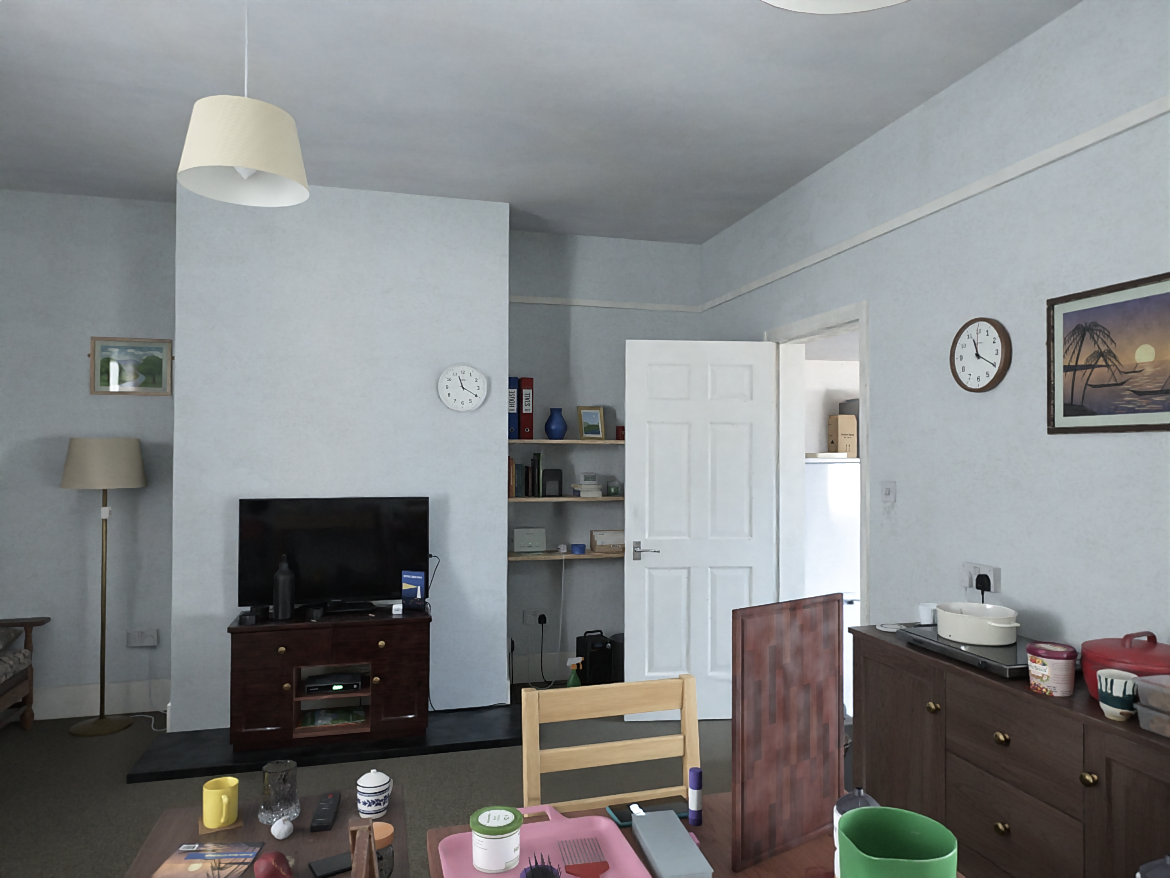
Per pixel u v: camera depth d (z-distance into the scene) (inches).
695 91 115.04
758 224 169.77
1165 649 73.34
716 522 160.69
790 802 50.56
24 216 159.98
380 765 136.65
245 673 137.11
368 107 120.79
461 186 156.62
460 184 155.45
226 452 151.44
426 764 137.16
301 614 147.01
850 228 136.63
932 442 116.04
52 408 160.86
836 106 119.86
